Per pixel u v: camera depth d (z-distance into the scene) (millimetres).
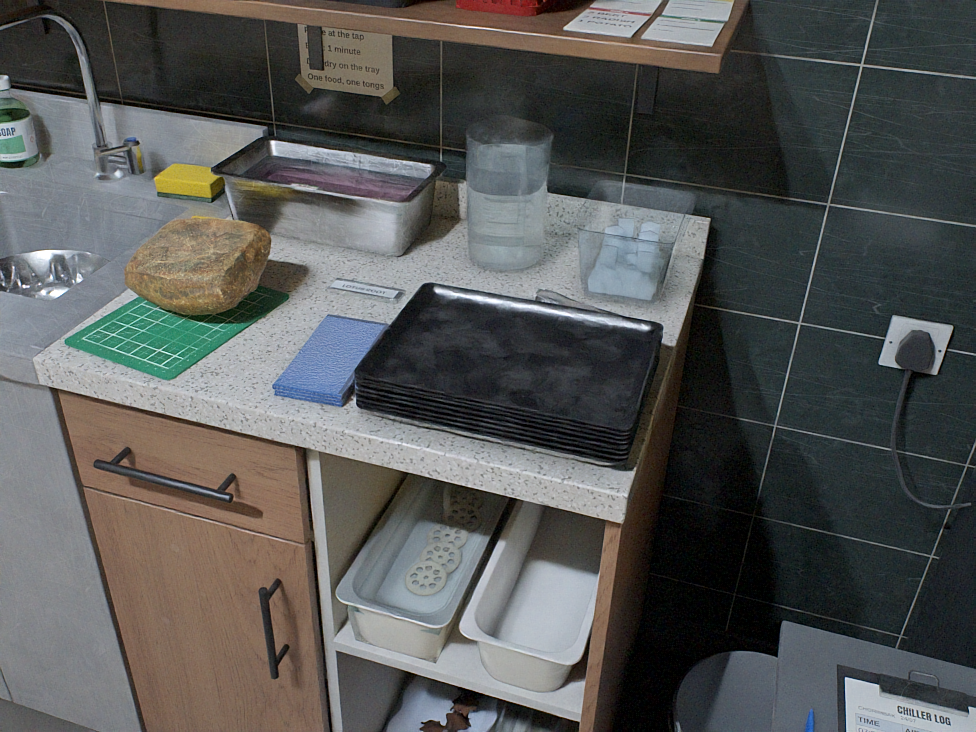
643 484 1228
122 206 1615
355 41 1488
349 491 1278
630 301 1335
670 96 1382
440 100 1497
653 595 1894
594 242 1490
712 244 1478
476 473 1038
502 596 1370
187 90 1634
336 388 1105
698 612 1880
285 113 1596
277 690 1409
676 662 1937
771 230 1437
